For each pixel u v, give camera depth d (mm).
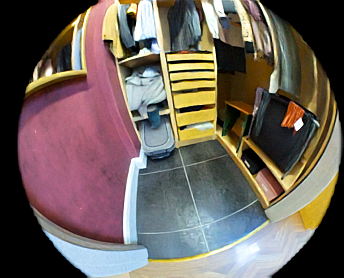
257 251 190
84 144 341
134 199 701
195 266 247
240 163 803
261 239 263
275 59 177
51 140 129
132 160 929
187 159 1057
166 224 550
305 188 136
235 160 909
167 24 613
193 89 1259
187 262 284
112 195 465
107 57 391
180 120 1002
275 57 169
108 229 280
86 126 367
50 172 102
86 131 365
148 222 562
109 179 494
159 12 419
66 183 171
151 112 891
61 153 181
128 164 835
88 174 326
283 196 301
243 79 996
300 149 220
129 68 854
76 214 151
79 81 260
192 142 1245
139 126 1095
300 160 350
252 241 289
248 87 972
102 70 417
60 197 112
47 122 103
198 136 1168
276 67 201
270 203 410
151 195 761
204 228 494
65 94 183
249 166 693
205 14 285
